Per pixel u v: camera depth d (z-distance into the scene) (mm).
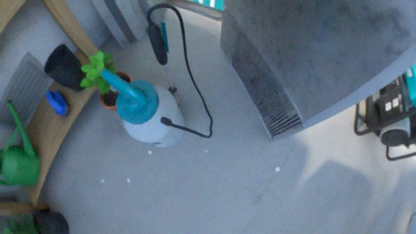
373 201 396
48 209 312
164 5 233
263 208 448
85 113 566
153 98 328
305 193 465
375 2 94
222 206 452
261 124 584
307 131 573
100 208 401
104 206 408
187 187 478
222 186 484
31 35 306
